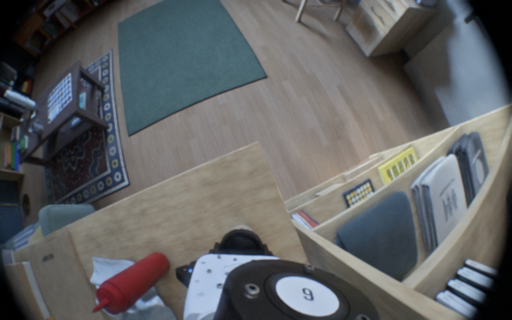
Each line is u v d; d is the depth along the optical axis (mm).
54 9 1074
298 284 58
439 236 337
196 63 1404
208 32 1463
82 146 1301
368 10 1069
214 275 151
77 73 957
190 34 1464
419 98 1379
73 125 1179
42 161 1114
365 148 1292
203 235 346
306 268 71
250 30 1469
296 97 1355
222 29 1467
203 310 104
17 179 1216
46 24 1191
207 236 345
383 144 1298
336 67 1407
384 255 362
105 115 1343
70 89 929
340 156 1283
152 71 1401
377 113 1341
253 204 355
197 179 363
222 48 1427
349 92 1368
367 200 432
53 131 900
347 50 1444
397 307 106
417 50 1221
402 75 1417
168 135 1312
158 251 339
